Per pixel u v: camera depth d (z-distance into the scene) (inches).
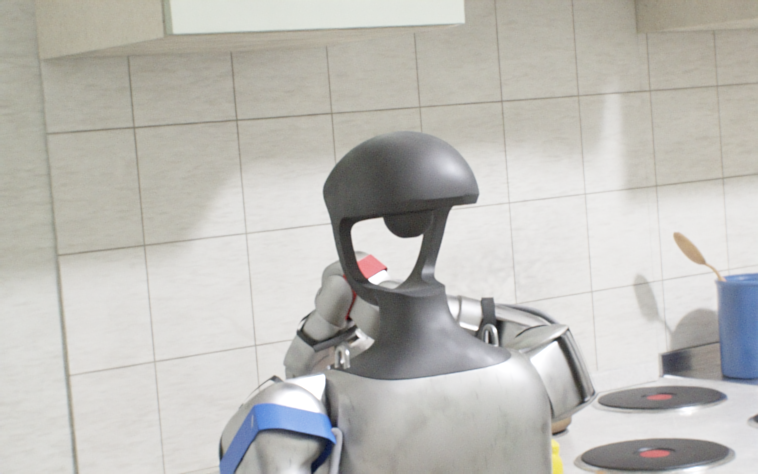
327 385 54.81
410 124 93.67
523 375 56.28
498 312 66.33
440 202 54.29
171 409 85.38
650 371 102.62
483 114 96.62
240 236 87.53
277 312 88.89
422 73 94.09
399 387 54.03
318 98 90.15
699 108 106.59
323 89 90.33
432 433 54.19
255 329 88.14
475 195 55.14
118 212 83.51
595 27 101.44
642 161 103.84
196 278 86.08
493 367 55.69
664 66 104.78
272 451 52.33
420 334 55.25
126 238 83.78
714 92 107.34
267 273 88.50
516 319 66.12
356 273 57.12
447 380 54.77
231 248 87.23
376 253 92.49
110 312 83.34
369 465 53.45
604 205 102.09
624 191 103.01
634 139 103.42
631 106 103.23
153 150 84.56
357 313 66.46
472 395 55.02
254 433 52.22
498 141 97.28
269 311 88.61
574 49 100.51
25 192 80.97
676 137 105.47
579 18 100.69
